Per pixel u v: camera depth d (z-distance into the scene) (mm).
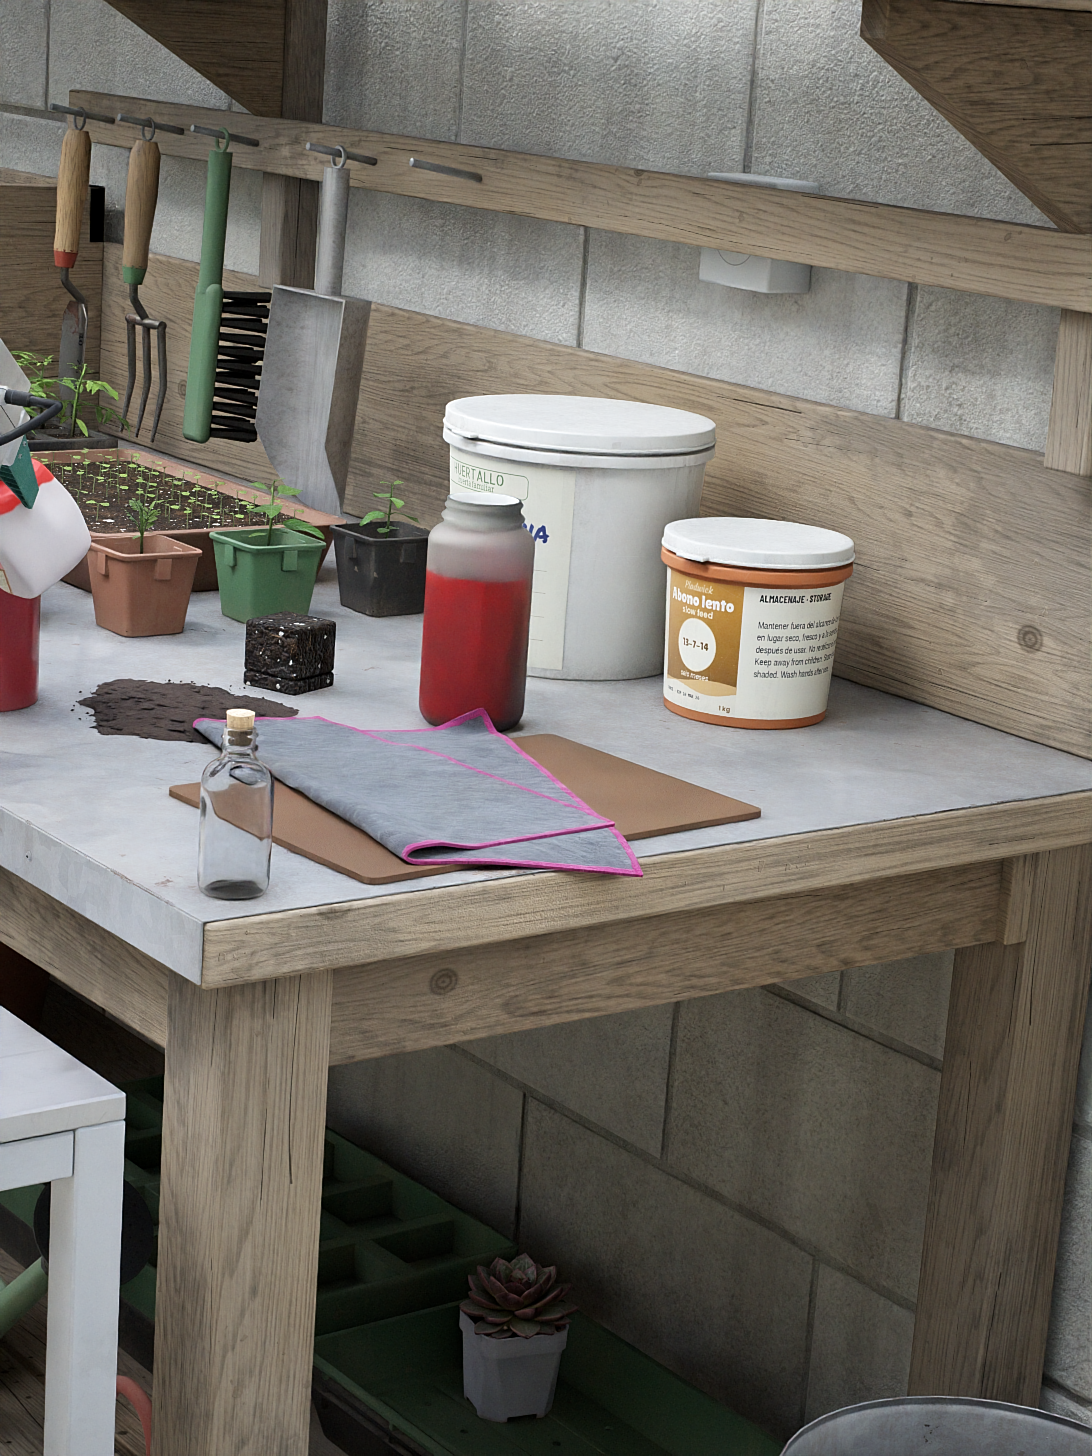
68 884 1660
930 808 1862
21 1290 2122
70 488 2518
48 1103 1558
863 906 1907
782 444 2237
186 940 1554
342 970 1664
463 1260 2454
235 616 2258
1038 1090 2042
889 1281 2276
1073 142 1866
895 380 2178
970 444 2075
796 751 1982
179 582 2185
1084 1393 2116
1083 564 1998
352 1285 2489
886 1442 1937
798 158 2242
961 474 2085
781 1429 2403
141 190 2782
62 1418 1615
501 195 2401
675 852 1732
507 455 2097
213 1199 1645
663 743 1978
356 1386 2250
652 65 2372
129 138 2893
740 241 2166
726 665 2022
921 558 2126
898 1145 2254
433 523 2629
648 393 2363
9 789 1758
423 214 2655
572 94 2461
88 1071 1607
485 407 2183
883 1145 2268
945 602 2110
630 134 2403
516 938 1673
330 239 2527
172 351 2980
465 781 1815
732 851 1756
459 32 2585
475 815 1741
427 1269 2432
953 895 1956
